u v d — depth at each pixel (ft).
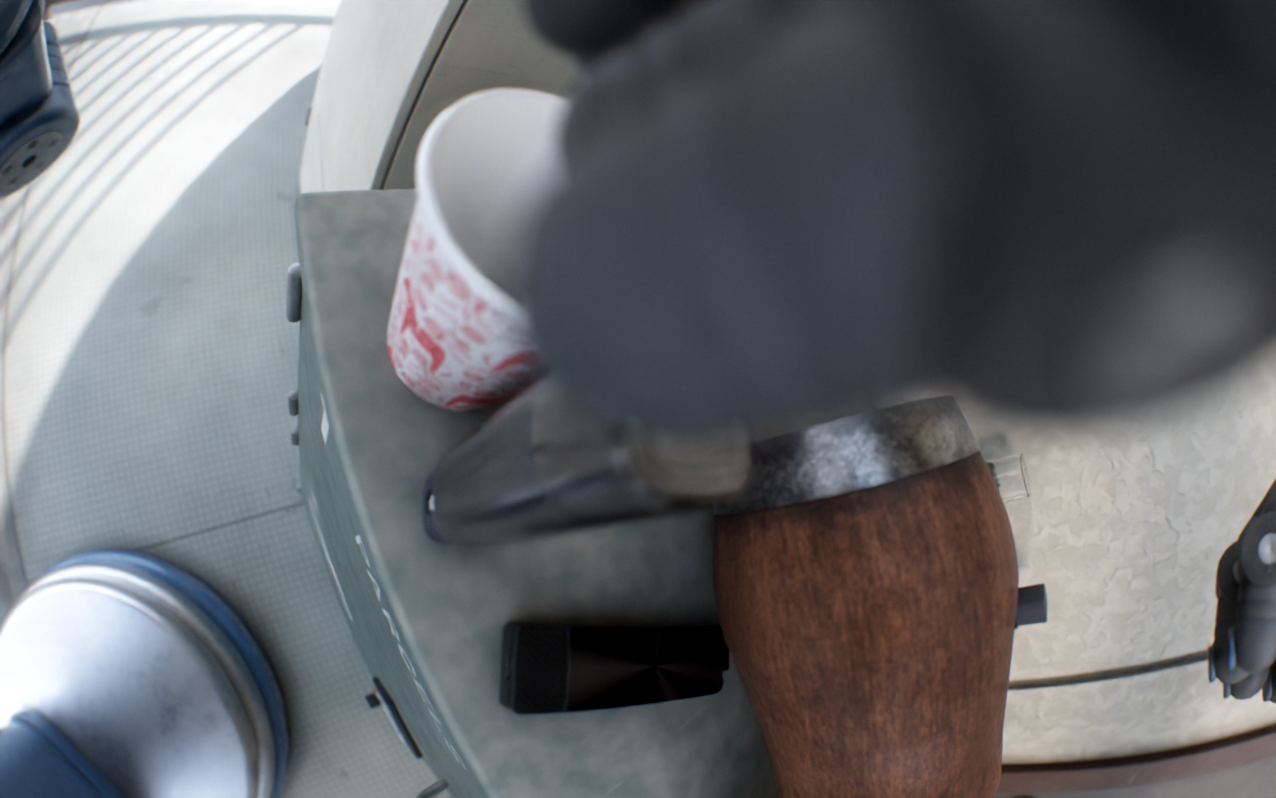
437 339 0.387
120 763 0.926
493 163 0.432
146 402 2.164
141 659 1.253
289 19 3.368
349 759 2.344
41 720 0.657
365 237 0.530
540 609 0.542
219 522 2.349
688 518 0.734
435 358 0.419
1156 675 0.724
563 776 0.479
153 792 0.982
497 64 1.201
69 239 1.786
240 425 2.613
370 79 1.419
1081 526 0.923
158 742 1.137
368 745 2.470
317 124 2.312
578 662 0.506
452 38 1.032
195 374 2.456
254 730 1.632
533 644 0.482
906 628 0.407
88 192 1.902
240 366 2.698
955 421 0.502
